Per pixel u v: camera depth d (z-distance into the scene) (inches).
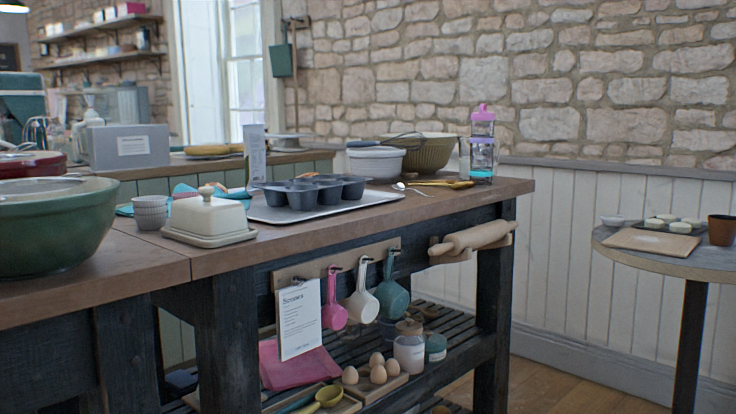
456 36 104.82
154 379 35.91
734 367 78.26
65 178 36.22
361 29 121.48
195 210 38.27
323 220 45.95
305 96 137.84
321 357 62.39
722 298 78.04
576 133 91.42
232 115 188.14
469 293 108.88
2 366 30.08
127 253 36.40
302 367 59.71
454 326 71.34
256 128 61.18
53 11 253.32
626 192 85.09
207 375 40.90
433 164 70.56
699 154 79.28
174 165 86.98
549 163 91.95
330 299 46.64
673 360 83.89
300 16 132.64
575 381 92.93
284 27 134.66
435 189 61.41
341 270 45.18
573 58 89.97
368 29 120.18
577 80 90.16
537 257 97.34
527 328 100.48
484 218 64.66
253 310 40.97
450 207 55.73
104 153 79.62
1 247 28.51
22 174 37.97
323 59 131.40
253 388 41.88
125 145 81.63
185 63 176.33
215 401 40.60
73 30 212.47
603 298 90.09
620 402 86.39
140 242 39.23
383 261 52.31
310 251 45.40
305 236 42.13
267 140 114.75
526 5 94.32
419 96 112.93
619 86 85.59
